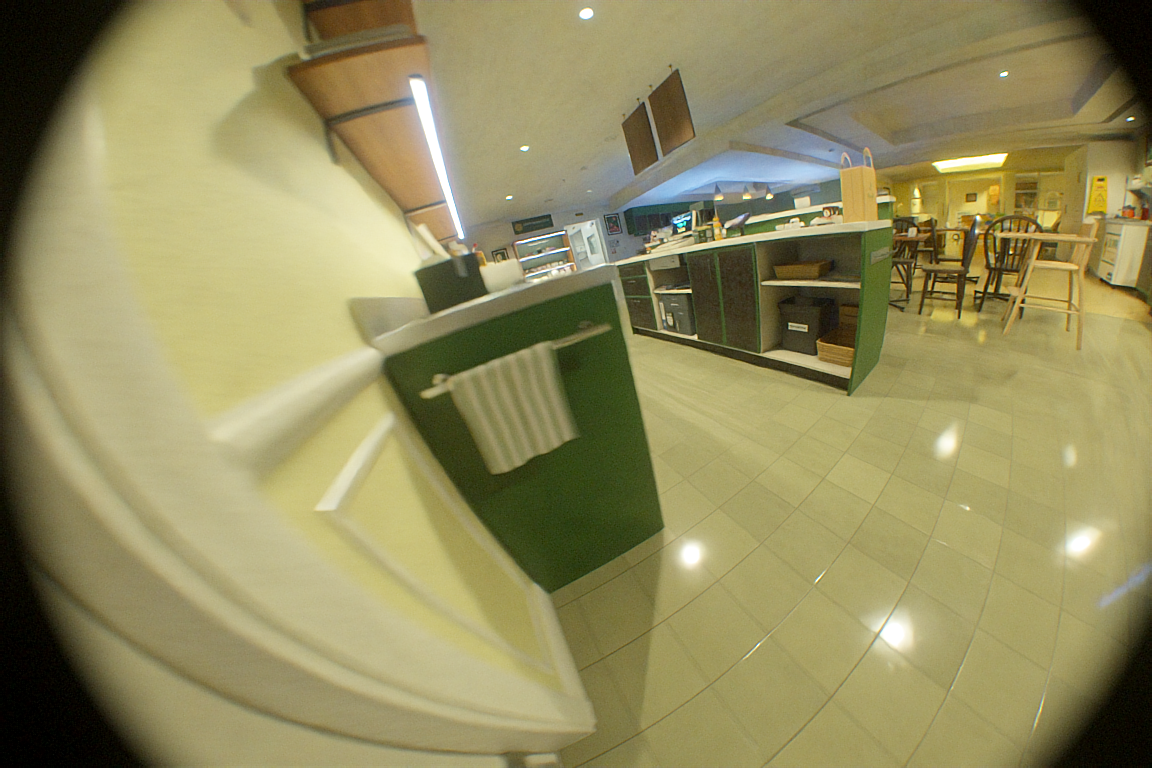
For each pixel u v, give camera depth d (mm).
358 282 406
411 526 300
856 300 1355
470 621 289
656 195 4873
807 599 515
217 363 114
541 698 291
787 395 1364
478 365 473
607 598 688
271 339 176
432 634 214
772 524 756
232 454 100
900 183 5684
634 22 995
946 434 733
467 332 449
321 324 266
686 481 1047
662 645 531
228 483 91
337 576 139
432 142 567
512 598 489
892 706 230
